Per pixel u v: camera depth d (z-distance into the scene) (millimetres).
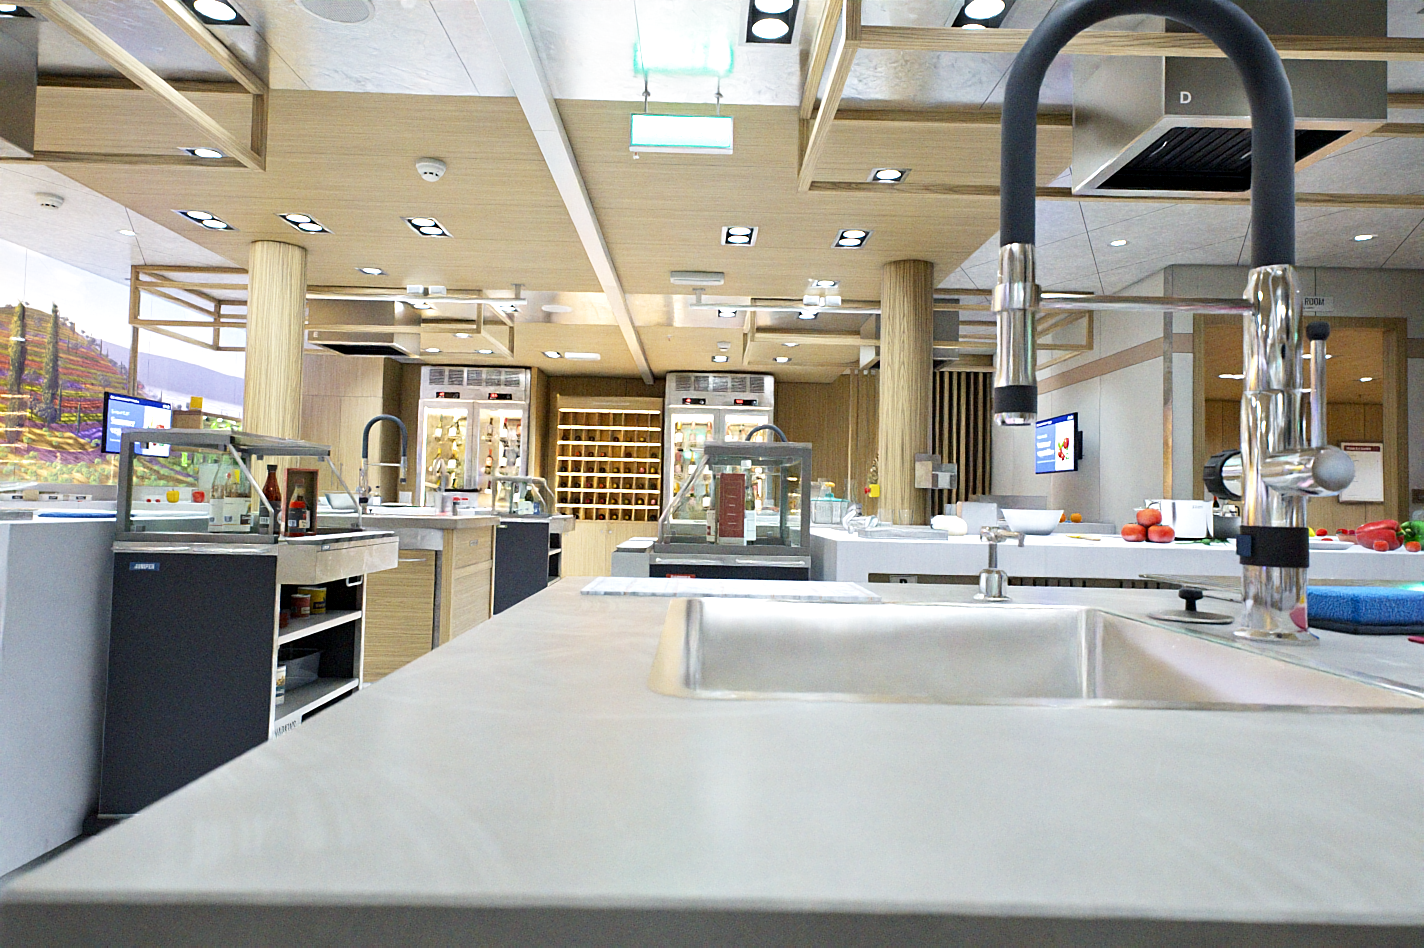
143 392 7135
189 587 2361
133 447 2395
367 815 278
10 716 2089
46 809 2213
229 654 2355
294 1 2664
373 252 5366
